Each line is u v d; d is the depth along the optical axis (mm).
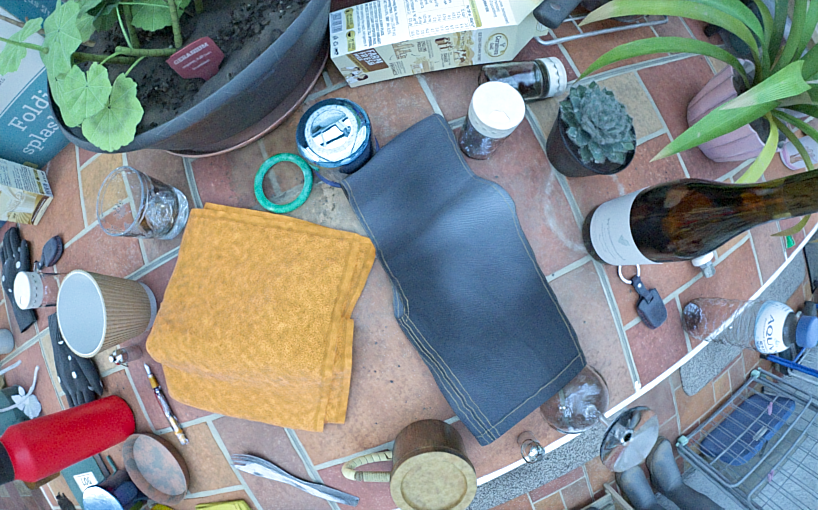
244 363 326
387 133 406
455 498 303
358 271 384
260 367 328
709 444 911
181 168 403
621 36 422
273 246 379
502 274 388
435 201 393
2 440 171
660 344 390
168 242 396
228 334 335
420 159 381
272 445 379
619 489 961
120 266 393
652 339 390
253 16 267
